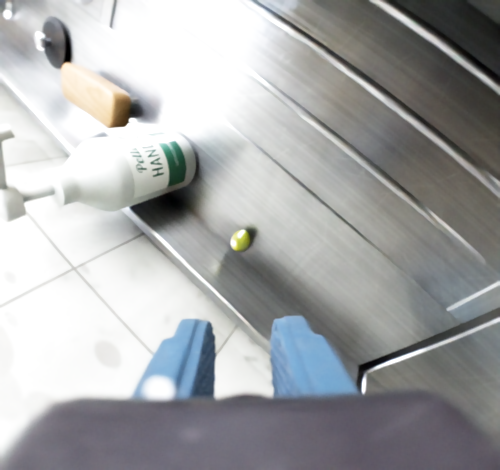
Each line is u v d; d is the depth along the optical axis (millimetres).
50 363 157
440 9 138
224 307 250
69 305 188
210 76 233
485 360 204
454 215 179
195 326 74
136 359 187
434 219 185
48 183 176
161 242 260
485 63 138
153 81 264
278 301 285
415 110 167
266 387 224
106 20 262
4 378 140
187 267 255
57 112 311
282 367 68
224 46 215
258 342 246
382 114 178
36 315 171
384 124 180
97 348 178
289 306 289
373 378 277
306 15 175
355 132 192
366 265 228
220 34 212
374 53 165
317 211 231
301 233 249
